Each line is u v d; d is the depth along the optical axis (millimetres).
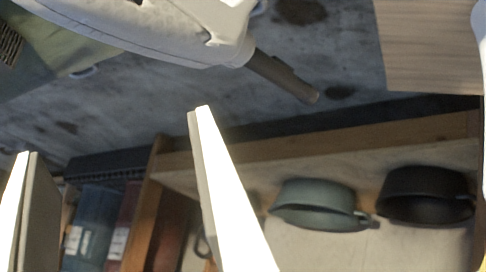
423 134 1549
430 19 635
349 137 1731
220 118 2173
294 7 1406
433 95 1662
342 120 1966
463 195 1535
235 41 290
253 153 1994
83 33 255
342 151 1726
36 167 104
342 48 1537
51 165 3399
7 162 3641
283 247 2462
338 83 1727
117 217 2921
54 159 3269
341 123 1991
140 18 248
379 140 1647
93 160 2928
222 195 88
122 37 258
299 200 1893
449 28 641
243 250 78
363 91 1739
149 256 2527
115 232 2635
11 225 91
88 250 2812
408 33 673
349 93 1771
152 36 259
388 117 1868
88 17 237
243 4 292
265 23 1502
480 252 1284
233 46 291
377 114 1865
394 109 1805
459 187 1598
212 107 2092
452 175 1610
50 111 2496
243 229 82
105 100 2238
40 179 105
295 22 1468
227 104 2040
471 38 647
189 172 2195
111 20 242
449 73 734
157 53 280
